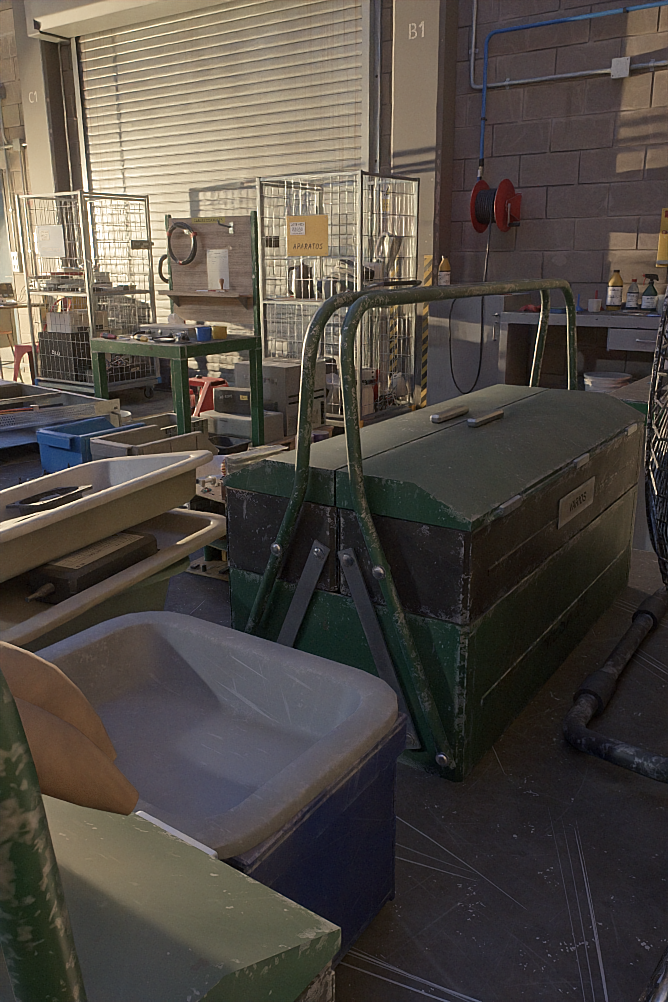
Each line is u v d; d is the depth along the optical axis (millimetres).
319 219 5131
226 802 393
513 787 560
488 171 5589
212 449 1357
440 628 542
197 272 4506
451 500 526
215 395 4967
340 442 642
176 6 6447
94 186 7665
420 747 571
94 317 6630
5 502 795
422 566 538
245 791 401
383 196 5603
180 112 6890
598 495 745
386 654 568
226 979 168
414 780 567
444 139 5562
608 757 561
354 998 402
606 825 522
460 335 5490
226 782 408
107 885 194
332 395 5400
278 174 6478
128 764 423
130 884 198
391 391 5649
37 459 1468
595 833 515
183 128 6910
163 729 454
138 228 7470
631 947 431
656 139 4963
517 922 447
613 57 4995
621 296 5184
